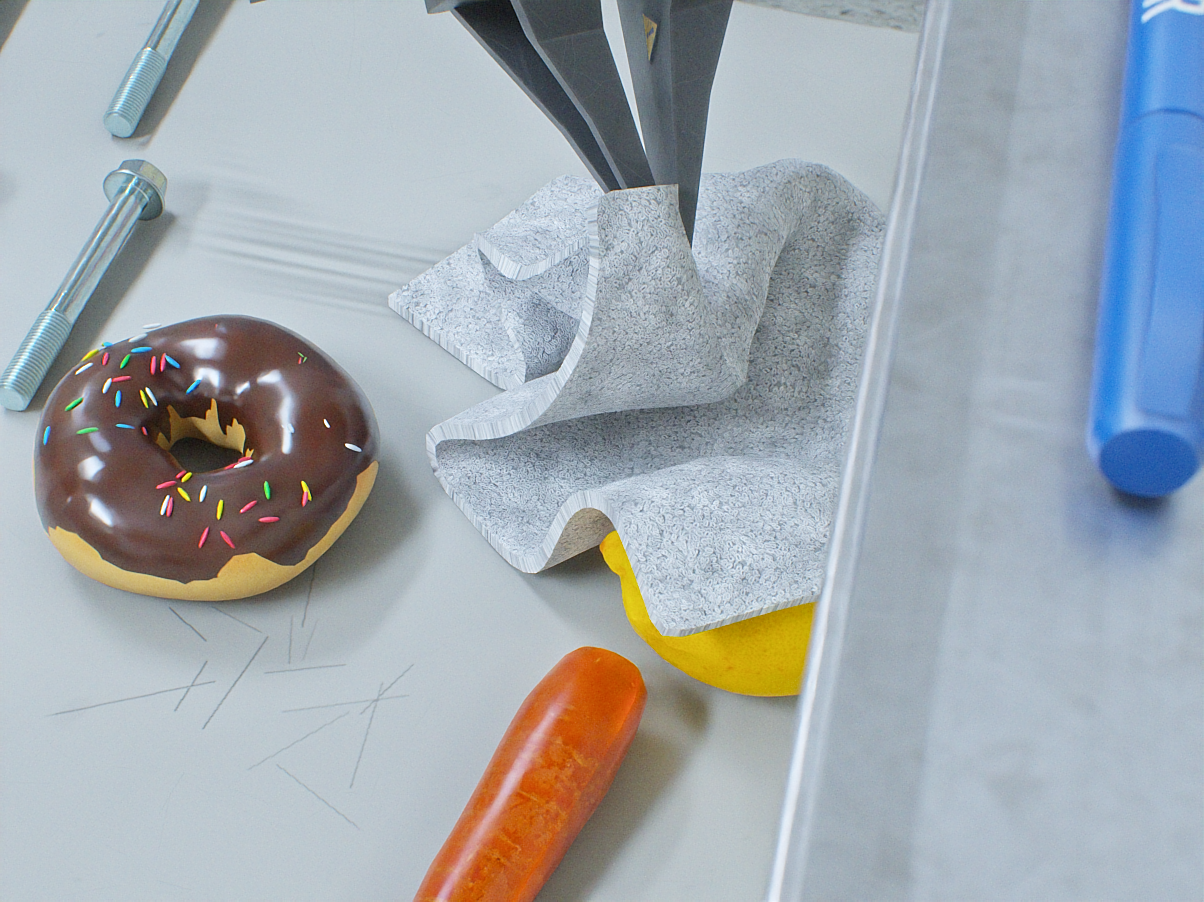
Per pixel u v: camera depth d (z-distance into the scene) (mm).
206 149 777
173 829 618
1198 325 262
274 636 658
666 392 655
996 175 303
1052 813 244
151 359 678
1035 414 278
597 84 619
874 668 254
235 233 754
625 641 664
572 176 767
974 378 281
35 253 744
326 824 622
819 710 237
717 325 682
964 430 275
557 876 617
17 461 691
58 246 746
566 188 764
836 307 722
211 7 821
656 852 623
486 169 779
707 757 642
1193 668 256
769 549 614
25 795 622
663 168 638
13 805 620
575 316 666
